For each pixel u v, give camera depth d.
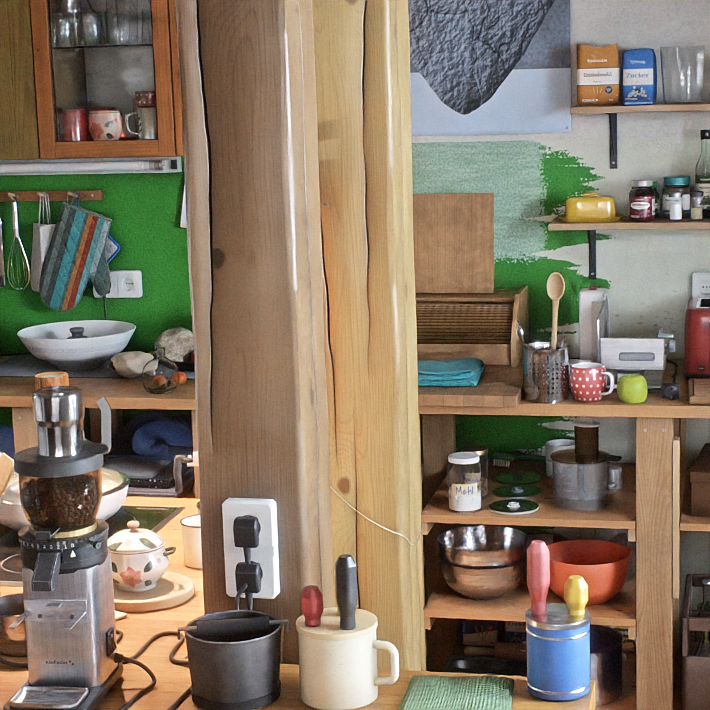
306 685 2.327
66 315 5.021
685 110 4.308
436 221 4.612
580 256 4.637
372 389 3.141
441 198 4.605
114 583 2.863
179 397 4.323
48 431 2.336
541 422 4.747
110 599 2.418
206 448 2.484
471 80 4.610
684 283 4.585
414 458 3.282
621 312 4.639
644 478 4.088
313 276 2.505
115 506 3.227
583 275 4.644
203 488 2.497
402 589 3.202
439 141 4.669
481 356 4.453
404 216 3.163
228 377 2.456
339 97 3.055
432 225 4.615
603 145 4.568
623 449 4.707
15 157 4.608
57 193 4.940
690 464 4.671
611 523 4.125
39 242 4.937
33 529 2.357
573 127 4.578
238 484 2.483
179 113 4.476
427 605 4.312
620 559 4.361
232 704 2.319
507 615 4.230
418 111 4.667
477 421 4.789
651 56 4.402
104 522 2.412
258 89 2.370
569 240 4.636
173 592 2.803
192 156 2.409
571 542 4.420
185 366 4.636
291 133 2.378
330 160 3.080
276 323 2.424
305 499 2.472
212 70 2.380
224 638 2.433
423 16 4.610
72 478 2.400
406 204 3.181
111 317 4.989
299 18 2.416
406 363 3.194
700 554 4.710
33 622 2.365
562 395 4.107
